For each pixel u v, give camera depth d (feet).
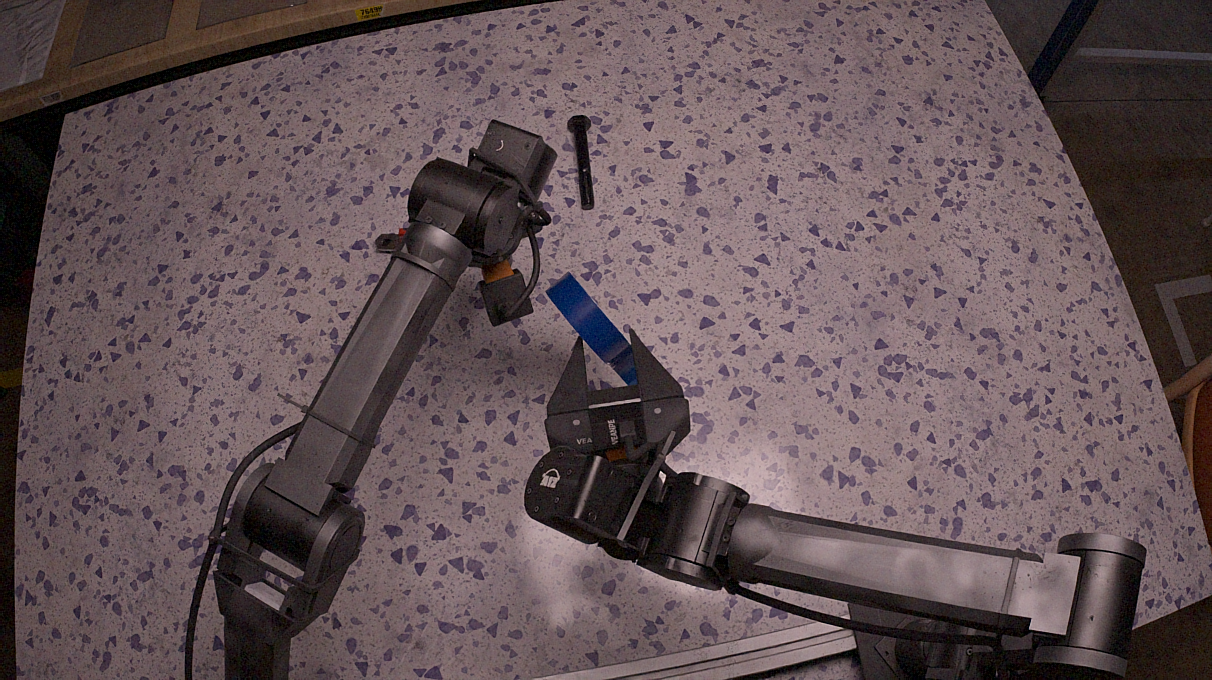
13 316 6.015
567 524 1.883
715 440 3.071
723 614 2.831
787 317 3.261
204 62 3.998
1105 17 7.508
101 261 3.337
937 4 3.968
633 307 3.269
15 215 5.050
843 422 3.101
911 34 3.869
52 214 3.439
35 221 5.185
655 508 1.970
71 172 3.532
